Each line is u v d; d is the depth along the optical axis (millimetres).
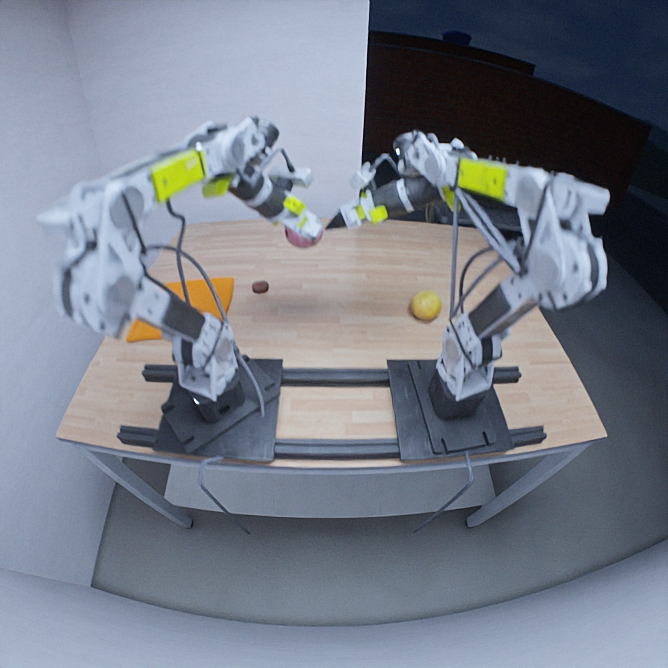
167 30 711
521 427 553
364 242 1096
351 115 1009
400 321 807
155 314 330
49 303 876
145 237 1348
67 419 565
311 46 811
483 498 1033
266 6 693
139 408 604
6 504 599
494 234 341
